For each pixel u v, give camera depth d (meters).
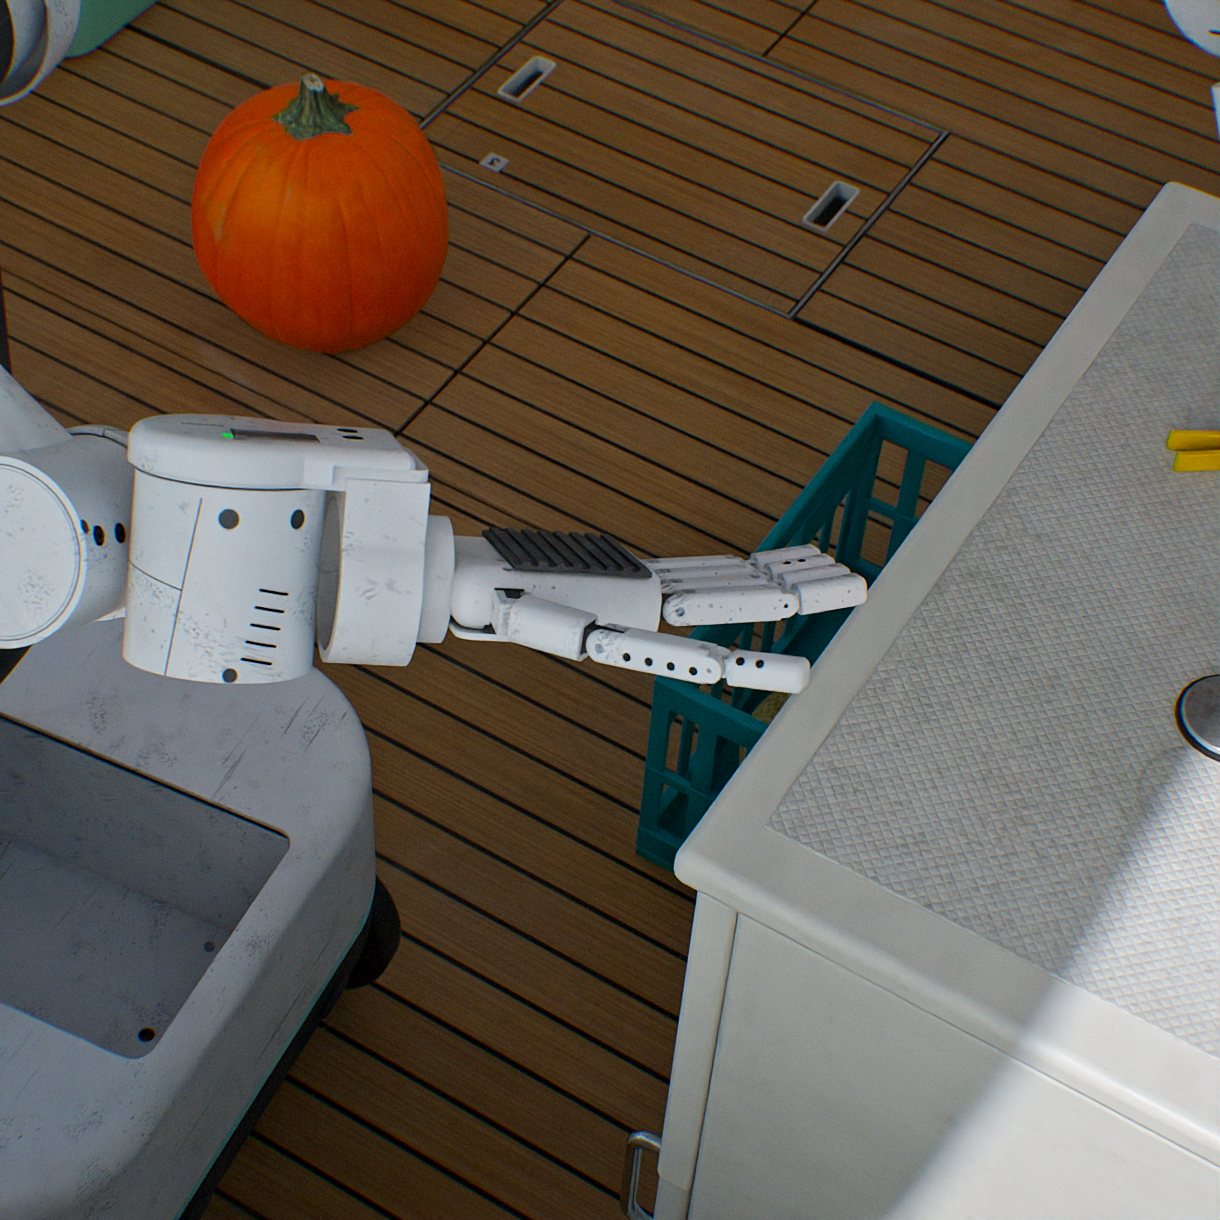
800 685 0.922
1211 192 2.879
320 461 0.961
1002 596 1.162
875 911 1.040
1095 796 1.085
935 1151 1.096
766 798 1.077
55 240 2.714
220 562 0.957
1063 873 1.057
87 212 2.749
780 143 2.903
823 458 2.552
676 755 2.282
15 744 1.813
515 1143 2.007
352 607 0.974
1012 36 3.064
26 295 2.652
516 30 3.019
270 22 3.002
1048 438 1.235
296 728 1.795
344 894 1.789
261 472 0.950
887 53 3.027
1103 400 1.255
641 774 2.265
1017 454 1.228
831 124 2.932
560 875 2.185
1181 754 1.104
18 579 0.978
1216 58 3.055
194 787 1.754
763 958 1.074
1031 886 1.051
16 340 2.605
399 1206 1.965
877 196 2.847
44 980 1.830
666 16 3.056
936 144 2.913
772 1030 1.106
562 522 2.472
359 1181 1.977
